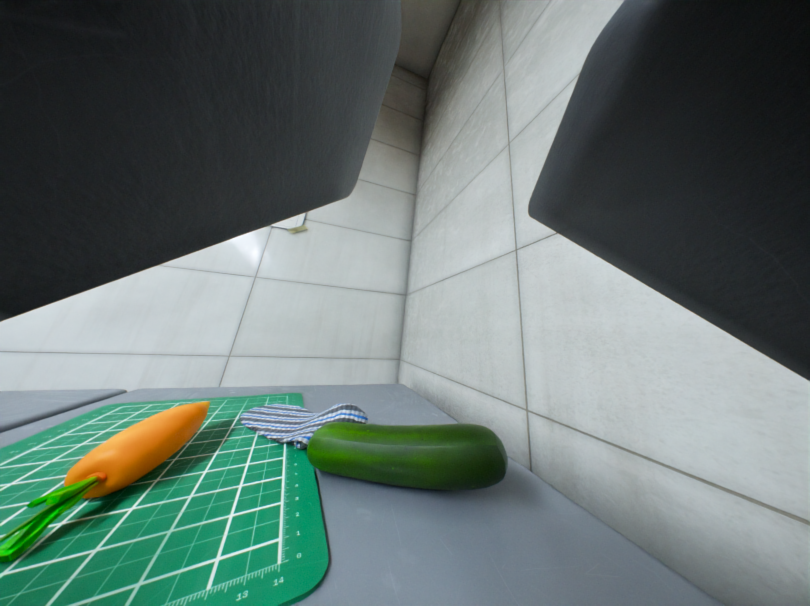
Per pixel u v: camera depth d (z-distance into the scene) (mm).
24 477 137
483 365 289
